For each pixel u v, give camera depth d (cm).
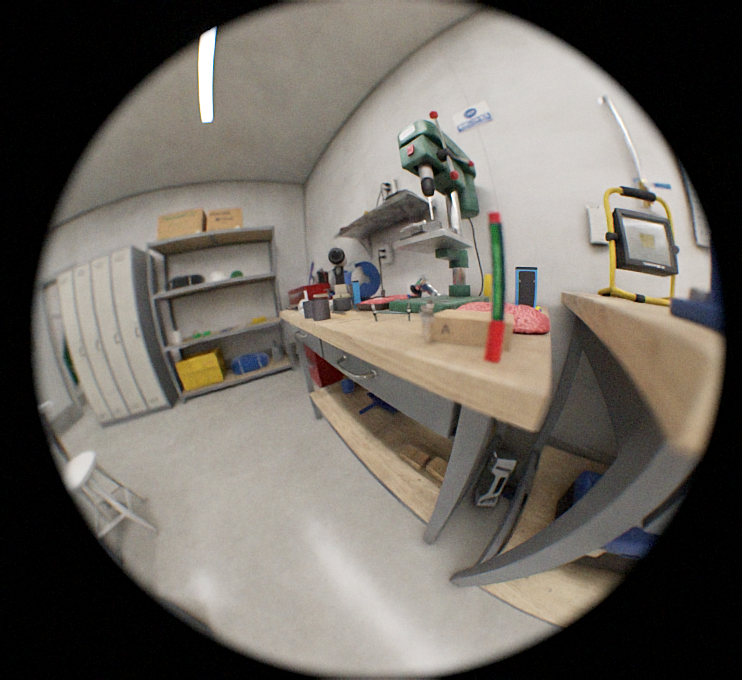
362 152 102.9
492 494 47.1
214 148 79.4
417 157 34.5
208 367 147.1
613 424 10.2
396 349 20.6
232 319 193.8
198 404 125.3
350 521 50.6
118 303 60.1
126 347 70.8
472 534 37.8
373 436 74.8
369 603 17.3
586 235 31.0
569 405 46.0
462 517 46.4
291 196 206.7
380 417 87.9
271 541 35.9
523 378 10.9
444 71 29.8
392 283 118.3
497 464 47.6
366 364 38.5
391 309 51.3
